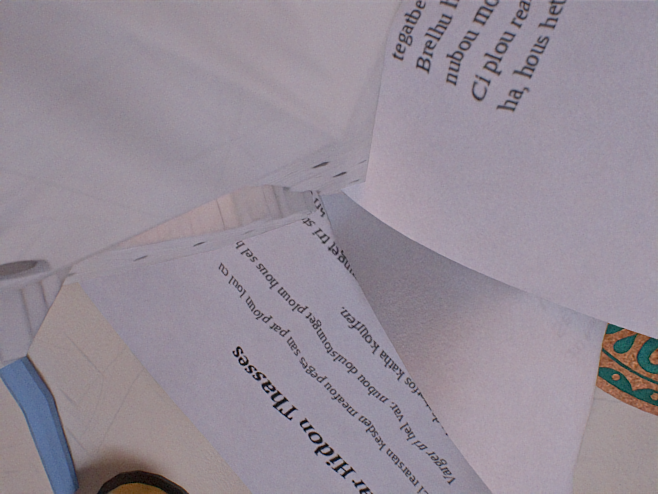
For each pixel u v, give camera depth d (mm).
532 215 83
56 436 167
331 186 79
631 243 81
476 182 84
